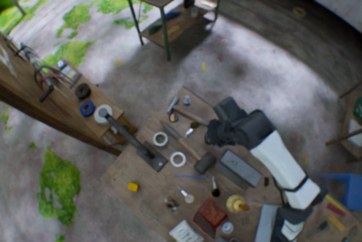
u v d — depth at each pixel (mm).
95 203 1412
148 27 1905
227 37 2083
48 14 2668
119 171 735
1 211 1328
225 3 2386
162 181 713
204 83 1831
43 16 2668
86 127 955
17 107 433
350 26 2266
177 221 647
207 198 678
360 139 1255
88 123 1047
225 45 2030
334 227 563
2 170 1527
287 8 2364
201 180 708
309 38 2086
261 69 1879
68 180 1495
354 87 1437
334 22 2278
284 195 656
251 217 634
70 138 1662
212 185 698
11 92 391
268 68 1883
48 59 2139
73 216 1360
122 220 1354
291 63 1907
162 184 708
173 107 818
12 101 407
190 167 731
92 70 1983
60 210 1378
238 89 1789
